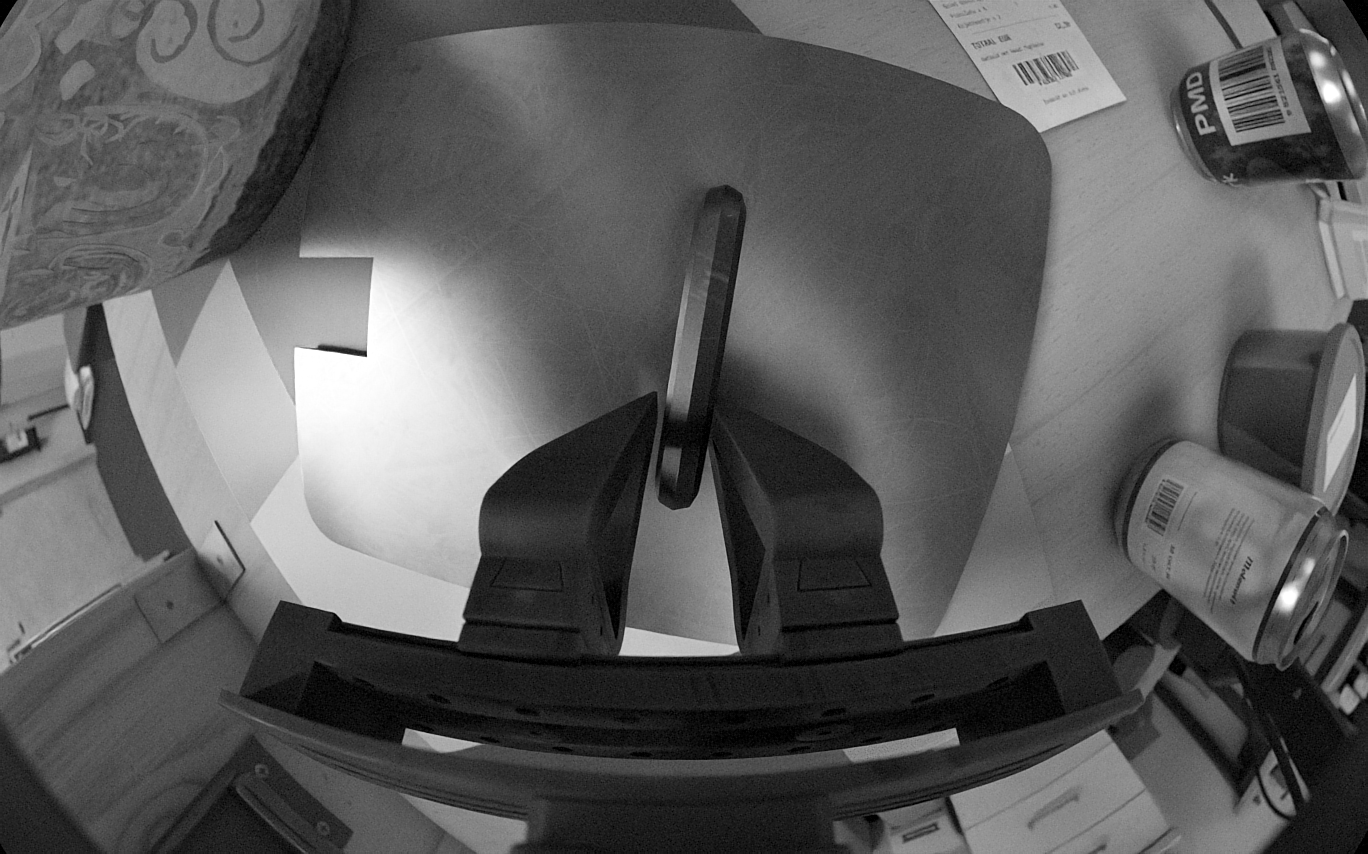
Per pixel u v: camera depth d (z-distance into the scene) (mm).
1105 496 158
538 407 157
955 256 132
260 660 54
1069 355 146
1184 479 115
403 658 59
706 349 114
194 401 185
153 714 130
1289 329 116
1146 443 150
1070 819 586
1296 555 54
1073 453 155
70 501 1204
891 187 129
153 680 143
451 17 128
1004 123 117
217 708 179
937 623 167
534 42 124
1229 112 67
